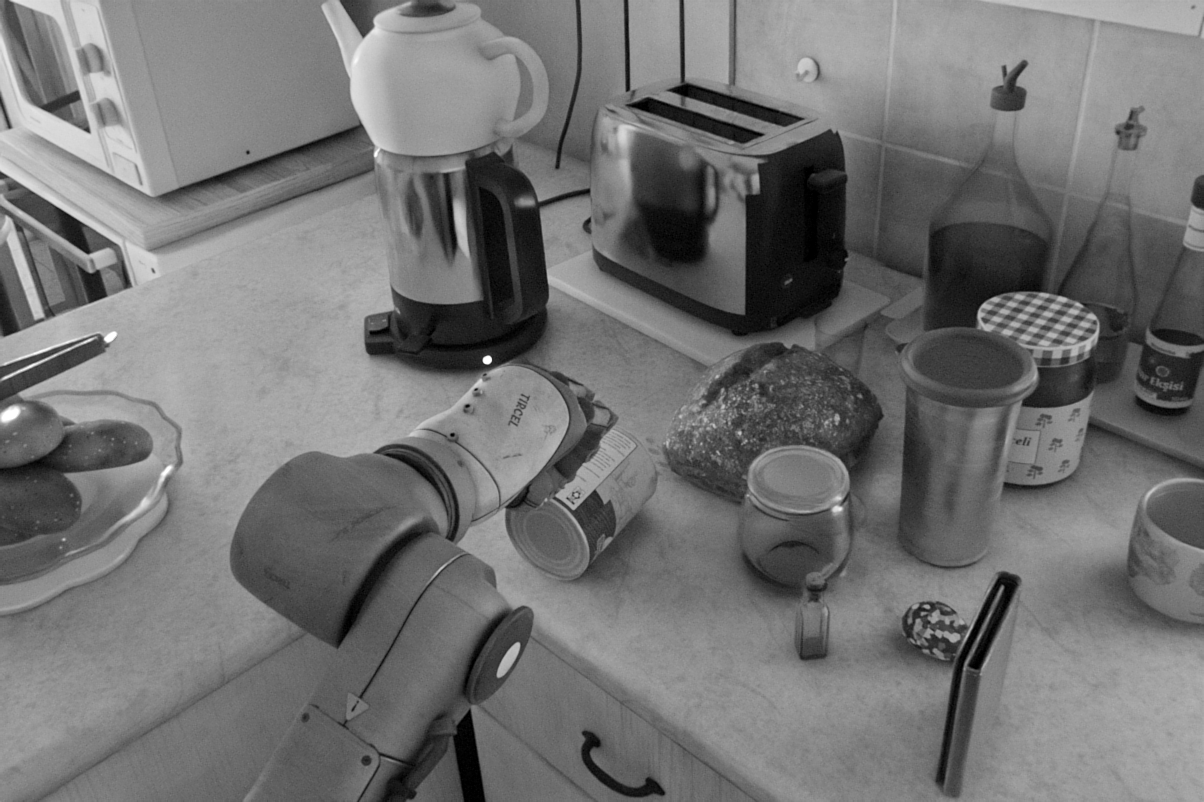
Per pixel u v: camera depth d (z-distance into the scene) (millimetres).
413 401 1093
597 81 1486
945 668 780
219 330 1230
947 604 830
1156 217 1038
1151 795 688
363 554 527
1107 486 931
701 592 855
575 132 1558
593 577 875
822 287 1150
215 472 1016
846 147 1250
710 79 1348
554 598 859
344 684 517
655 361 1129
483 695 532
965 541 846
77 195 1703
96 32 1510
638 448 898
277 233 1428
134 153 1587
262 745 918
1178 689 753
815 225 1210
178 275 1346
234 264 1362
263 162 1733
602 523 852
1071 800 688
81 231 1729
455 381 1119
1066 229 1105
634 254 1193
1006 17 1062
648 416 1051
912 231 1233
